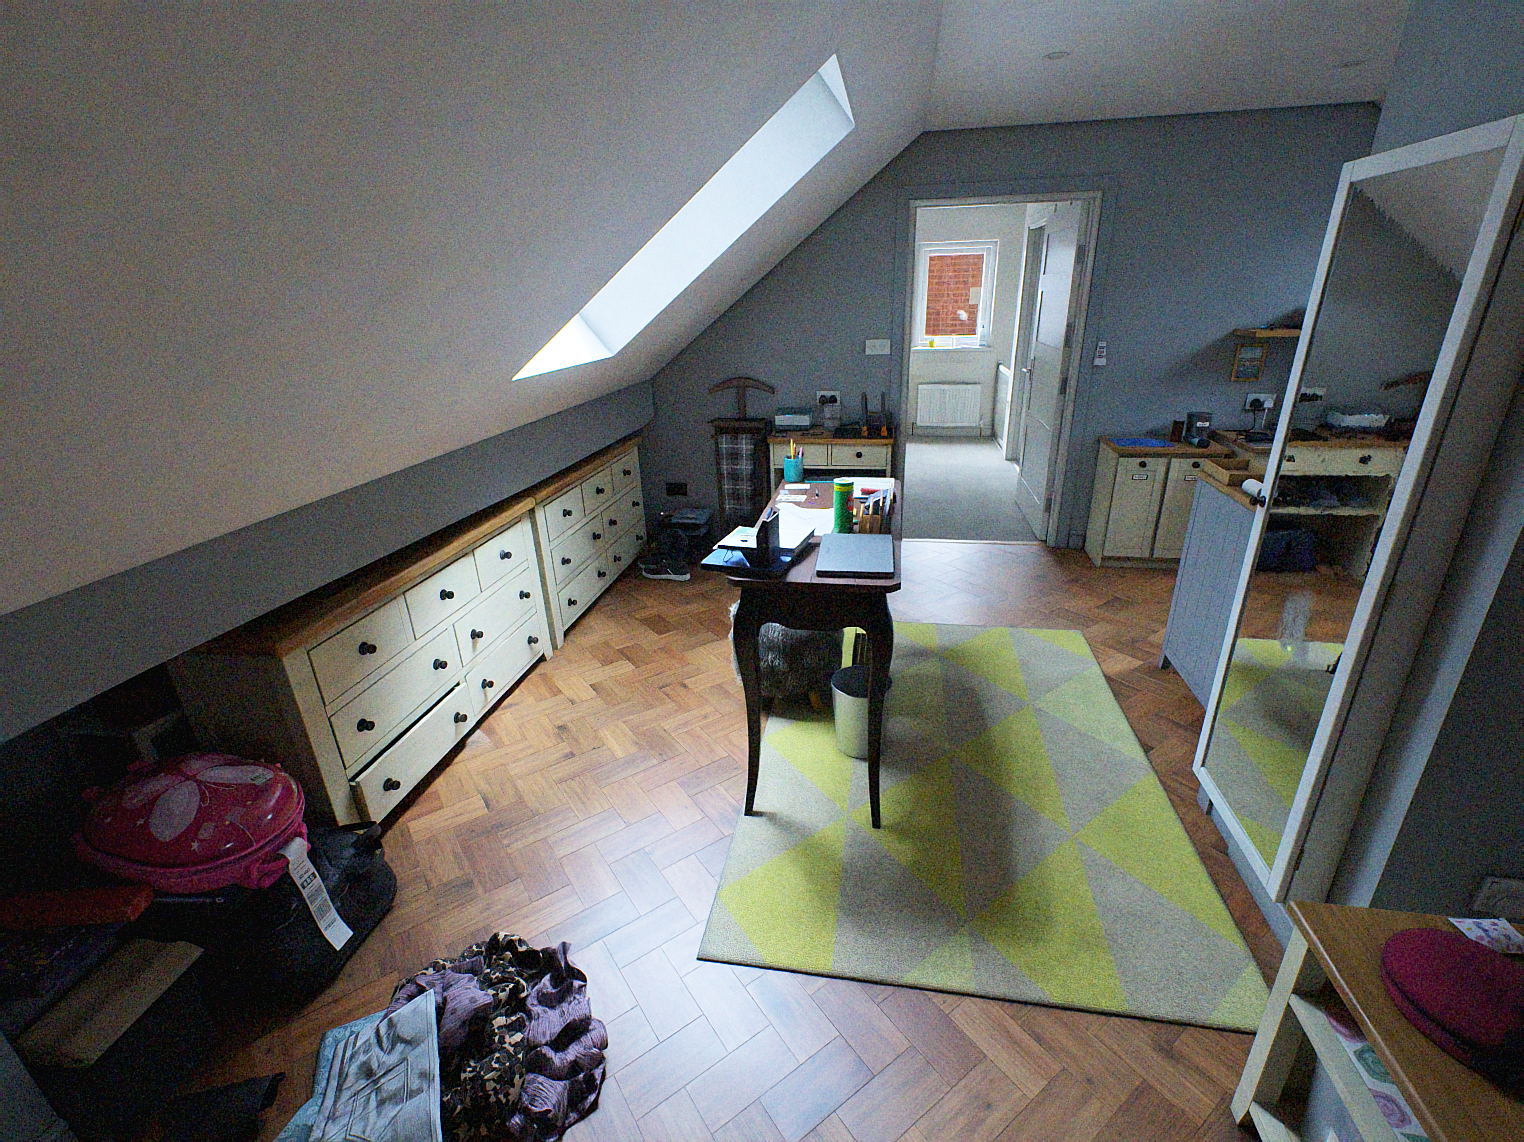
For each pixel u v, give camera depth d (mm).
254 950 1609
